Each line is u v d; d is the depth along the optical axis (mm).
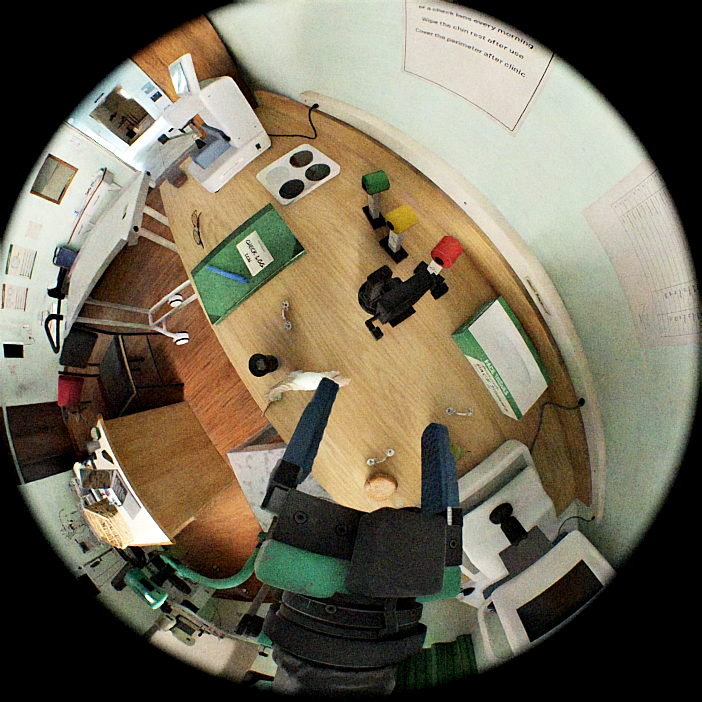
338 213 426
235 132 340
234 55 213
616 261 105
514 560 182
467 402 384
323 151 437
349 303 417
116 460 542
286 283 434
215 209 470
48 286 836
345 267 420
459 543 57
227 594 1254
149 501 581
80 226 809
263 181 450
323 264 426
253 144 405
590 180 80
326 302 423
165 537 501
